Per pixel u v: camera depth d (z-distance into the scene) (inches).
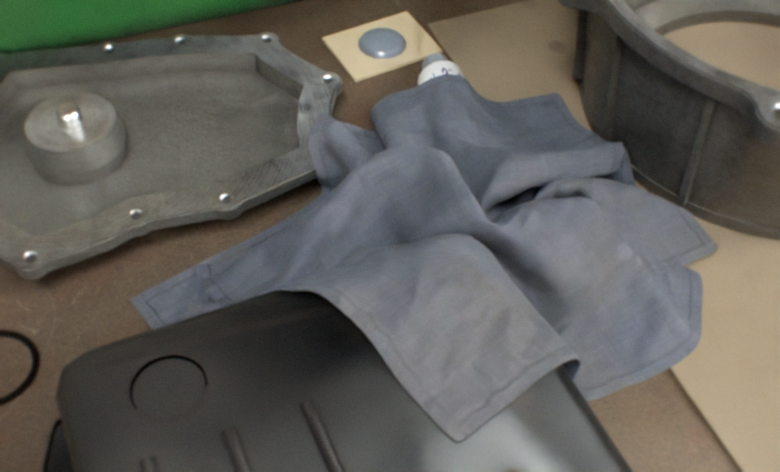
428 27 32.69
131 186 26.99
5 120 28.65
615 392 23.49
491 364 19.94
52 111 27.13
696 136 24.86
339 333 20.62
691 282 25.15
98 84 29.80
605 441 19.11
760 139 22.65
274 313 20.94
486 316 20.66
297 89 29.25
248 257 24.71
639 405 23.27
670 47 24.09
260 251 24.78
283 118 28.95
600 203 25.00
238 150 28.01
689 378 23.62
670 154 26.26
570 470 18.62
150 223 25.32
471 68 31.22
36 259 24.38
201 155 27.85
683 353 23.90
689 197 26.84
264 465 18.57
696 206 26.86
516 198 27.12
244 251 26.12
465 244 22.13
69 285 25.32
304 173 26.55
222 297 23.82
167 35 32.29
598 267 23.52
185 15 32.40
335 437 18.99
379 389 19.73
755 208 25.96
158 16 32.07
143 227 25.23
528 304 21.47
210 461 18.60
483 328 20.48
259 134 28.47
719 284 25.56
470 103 28.36
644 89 25.66
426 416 19.34
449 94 28.42
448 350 20.03
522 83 30.78
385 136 27.78
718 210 26.58
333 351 20.32
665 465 22.23
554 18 33.06
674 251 25.69
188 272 25.61
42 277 25.47
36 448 22.21
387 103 28.77
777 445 22.45
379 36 31.81
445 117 27.86
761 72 31.37
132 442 18.83
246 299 23.45
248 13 33.17
